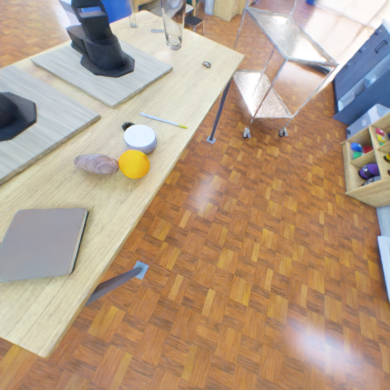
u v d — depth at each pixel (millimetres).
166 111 567
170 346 828
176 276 978
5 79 471
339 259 1251
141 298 895
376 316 1107
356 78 2076
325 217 1413
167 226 1105
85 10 1424
